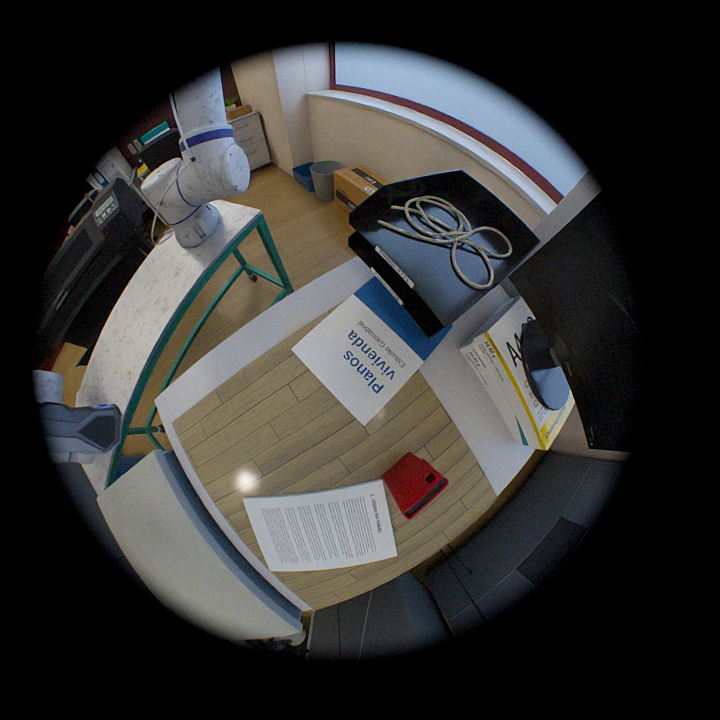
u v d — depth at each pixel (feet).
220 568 0.820
